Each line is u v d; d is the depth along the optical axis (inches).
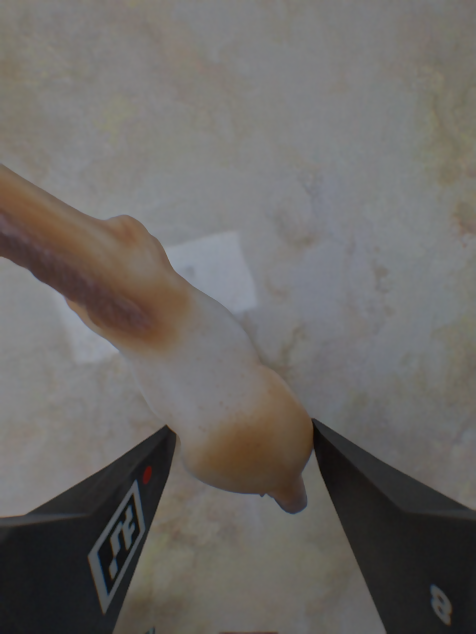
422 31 8.99
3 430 7.34
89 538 2.35
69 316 7.52
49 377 7.49
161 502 8.12
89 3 7.31
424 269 9.32
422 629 2.15
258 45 8.11
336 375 8.92
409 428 9.45
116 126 7.54
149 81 7.64
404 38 8.89
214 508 8.40
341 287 8.83
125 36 7.49
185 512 8.25
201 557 8.39
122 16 7.46
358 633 9.42
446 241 9.43
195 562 8.36
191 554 8.33
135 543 3.10
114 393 7.79
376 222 8.96
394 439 9.37
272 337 8.51
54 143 7.30
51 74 7.22
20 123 7.14
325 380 8.86
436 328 9.49
